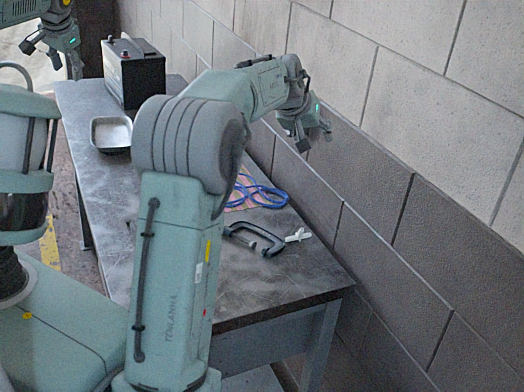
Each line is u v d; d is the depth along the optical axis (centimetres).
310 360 135.7
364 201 116.3
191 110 49.0
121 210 134.9
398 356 113.8
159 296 50.9
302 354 162.2
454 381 97.7
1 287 61.4
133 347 52.3
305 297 113.6
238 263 121.2
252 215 139.1
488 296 86.5
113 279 112.3
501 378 86.2
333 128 123.5
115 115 184.9
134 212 134.7
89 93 199.8
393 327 113.9
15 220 56.5
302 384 143.2
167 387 51.5
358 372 131.2
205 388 55.0
